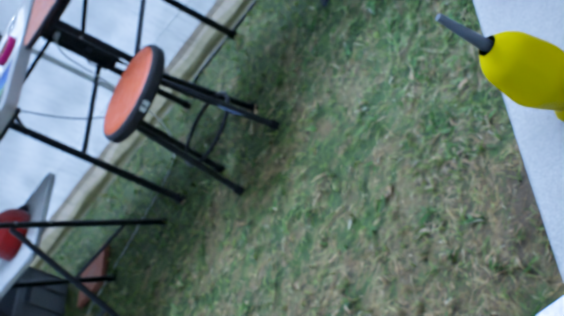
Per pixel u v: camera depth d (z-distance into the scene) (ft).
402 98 8.178
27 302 13.432
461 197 6.896
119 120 9.679
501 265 6.237
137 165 13.617
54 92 13.423
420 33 8.283
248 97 11.189
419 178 7.453
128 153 14.180
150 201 12.633
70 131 13.903
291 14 10.995
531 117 2.777
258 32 11.826
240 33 12.373
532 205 6.208
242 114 10.005
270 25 11.575
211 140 11.659
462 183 6.956
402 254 7.221
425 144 7.547
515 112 2.849
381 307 7.169
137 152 14.025
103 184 14.597
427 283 6.815
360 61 9.144
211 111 12.086
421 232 7.132
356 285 7.580
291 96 10.175
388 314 7.058
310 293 8.061
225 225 10.238
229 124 11.371
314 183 8.902
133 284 11.866
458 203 6.896
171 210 11.689
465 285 6.456
